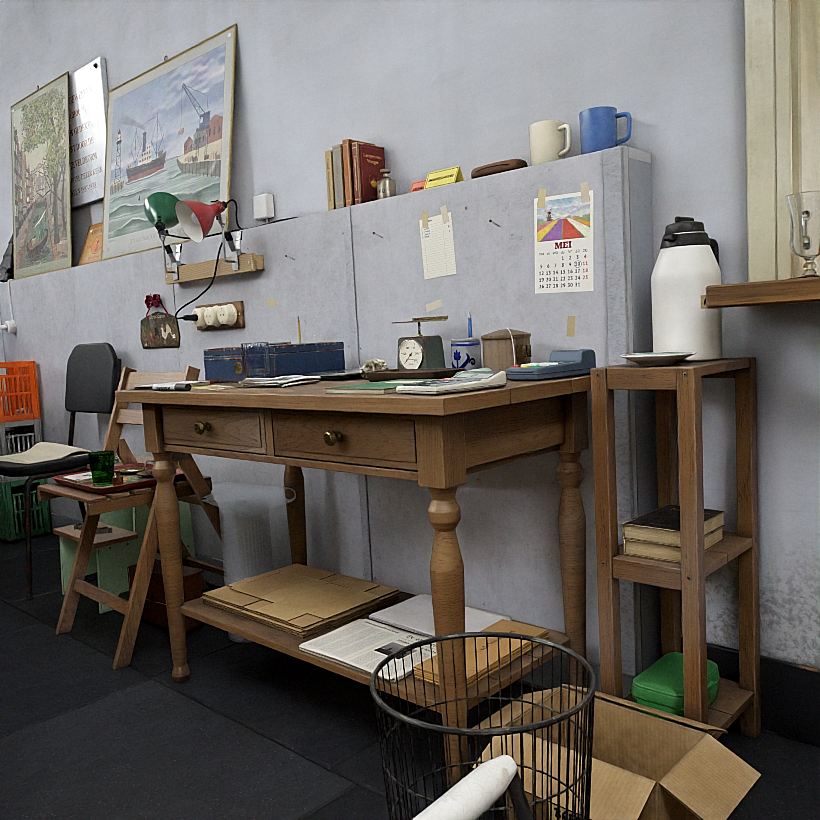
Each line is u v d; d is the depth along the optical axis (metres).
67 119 3.353
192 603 2.015
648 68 1.657
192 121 2.745
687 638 1.390
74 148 3.399
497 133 1.933
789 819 1.338
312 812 1.438
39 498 2.329
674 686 1.472
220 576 2.772
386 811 1.422
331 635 1.724
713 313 1.483
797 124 1.470
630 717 1.378
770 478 1.574
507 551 1.896
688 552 1.372
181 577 1.997
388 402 1.302
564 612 1.665
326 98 2.333
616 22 1.695
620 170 1.584
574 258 1.688
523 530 1.857
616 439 1.652
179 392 1.747
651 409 1.702
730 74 1.546
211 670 2.077
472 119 1.980
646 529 1.465
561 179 1.691
